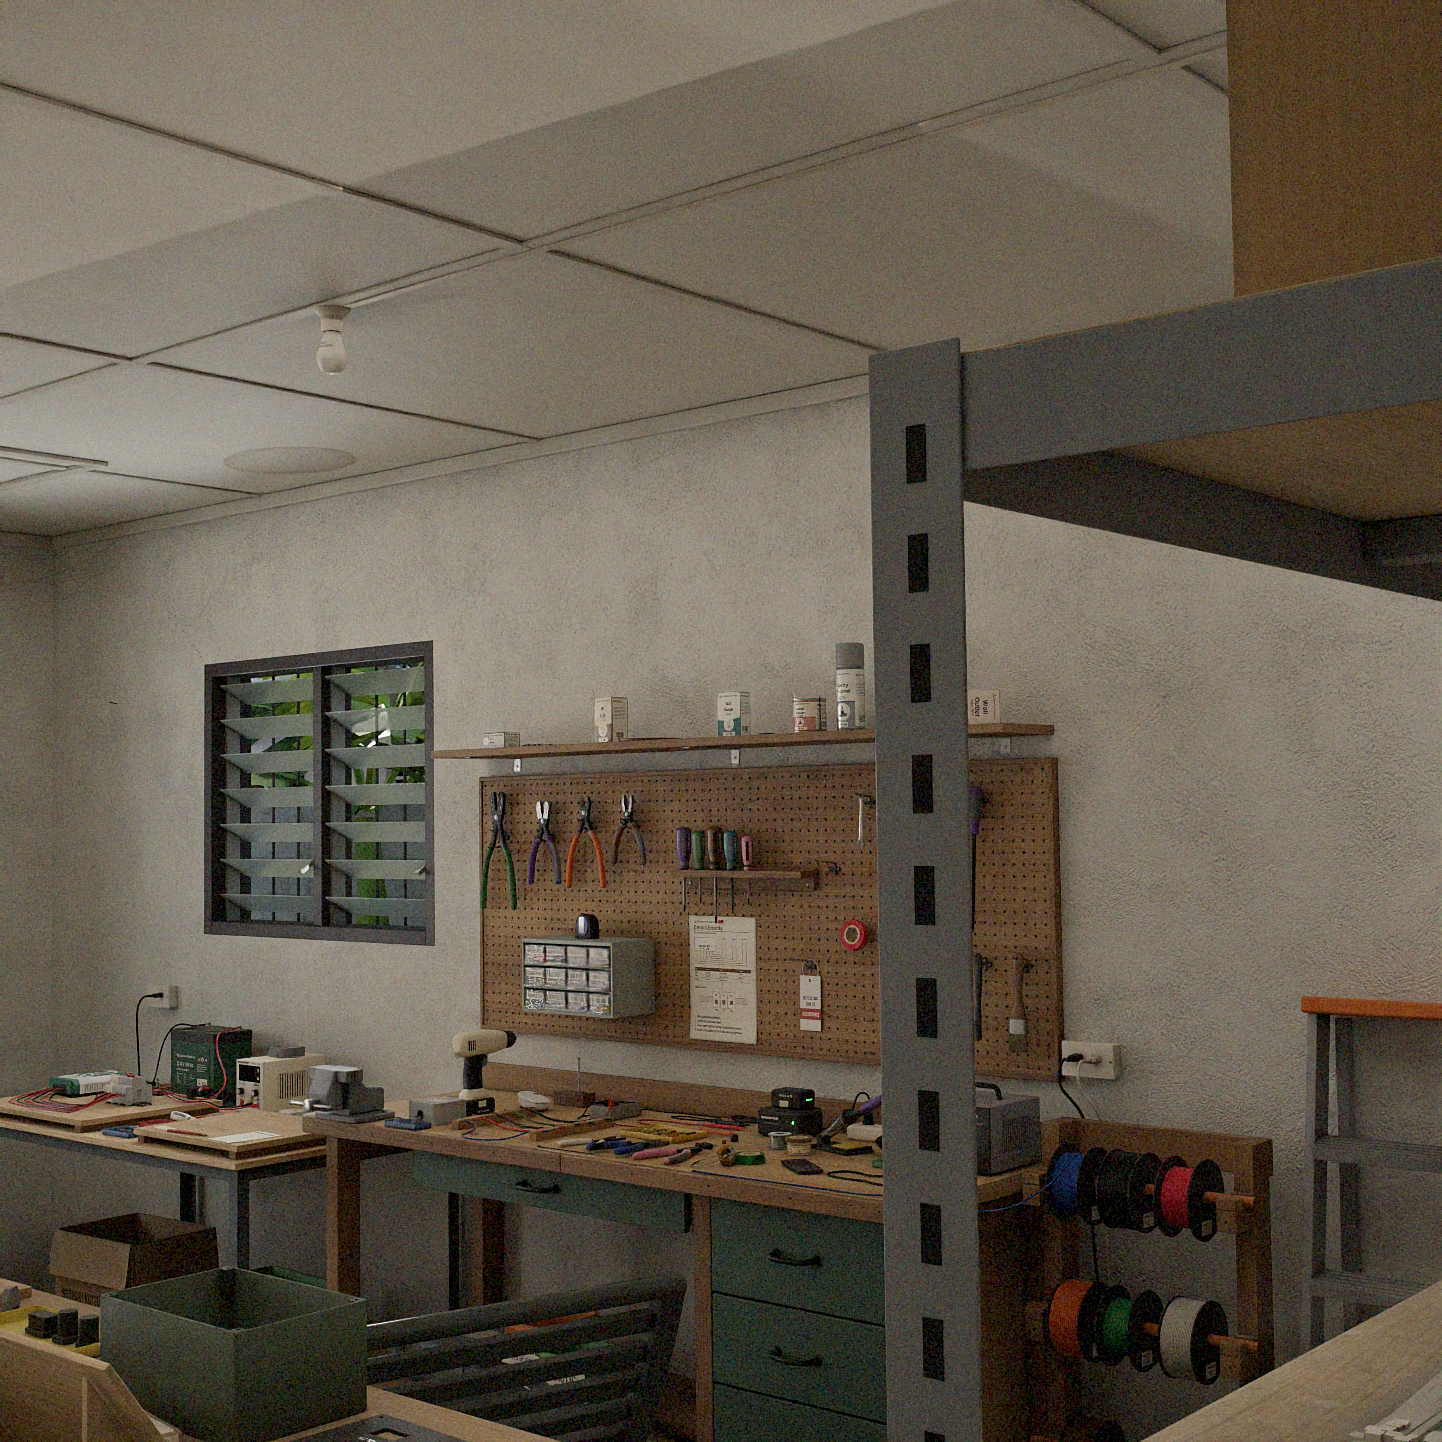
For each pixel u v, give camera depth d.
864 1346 3.588
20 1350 1.885
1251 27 0.692
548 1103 4.674
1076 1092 3.933
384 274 3.485
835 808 4.334
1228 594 3.748
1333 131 0.670
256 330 3.843
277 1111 5.316
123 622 6.317
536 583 5.032
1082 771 3.948
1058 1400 3.743
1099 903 3.912
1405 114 0.652
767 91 2.630
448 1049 5.200
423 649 5.321
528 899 4.980
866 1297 3.589
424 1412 2.400
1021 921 4.005
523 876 4.996
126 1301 2.421
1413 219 0.649
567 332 3.919
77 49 2.455
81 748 6.461
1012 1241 3.883
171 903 6.083
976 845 4.084
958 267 3.491
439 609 5.282
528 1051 4.995
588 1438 3.510
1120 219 3.220
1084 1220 3.631
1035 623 4.033
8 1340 1.888
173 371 4.177
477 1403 3.330
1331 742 3.602
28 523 6.301
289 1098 5.349
